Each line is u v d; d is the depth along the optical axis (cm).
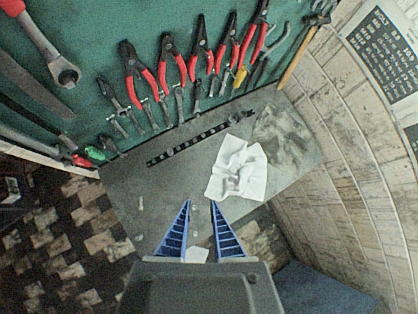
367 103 50.1
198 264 9.6
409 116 38.2
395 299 61.3
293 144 77.4
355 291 83.4
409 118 38.4
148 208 65.8
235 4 27.9
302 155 77.0
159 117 55.3
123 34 23.3
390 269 62.4
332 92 61.1
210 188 69.4
